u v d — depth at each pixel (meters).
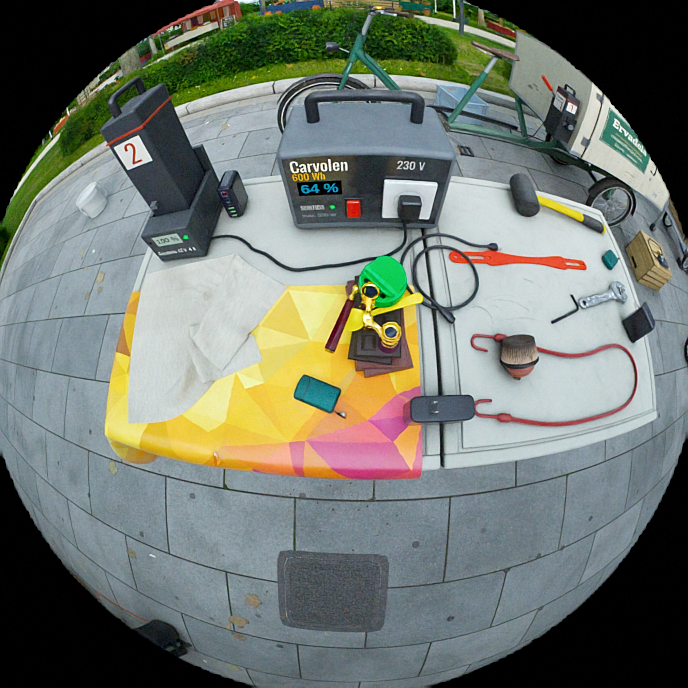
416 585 0.869
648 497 0.752
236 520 1.001
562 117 0.777
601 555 0.718
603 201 1.549
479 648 0.637
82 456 1.087
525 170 1.623
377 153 0.368
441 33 1.769
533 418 0.403
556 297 0.474
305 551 0.951
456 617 0.773
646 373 0.398
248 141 1.833
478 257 0.510
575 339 0.443
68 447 1.101
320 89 2.135
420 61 2.270
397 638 0.755
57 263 1.630
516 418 0.398
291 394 0.440
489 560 0.874
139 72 1.816
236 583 0.891
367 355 0.411
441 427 0.424
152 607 0.774
